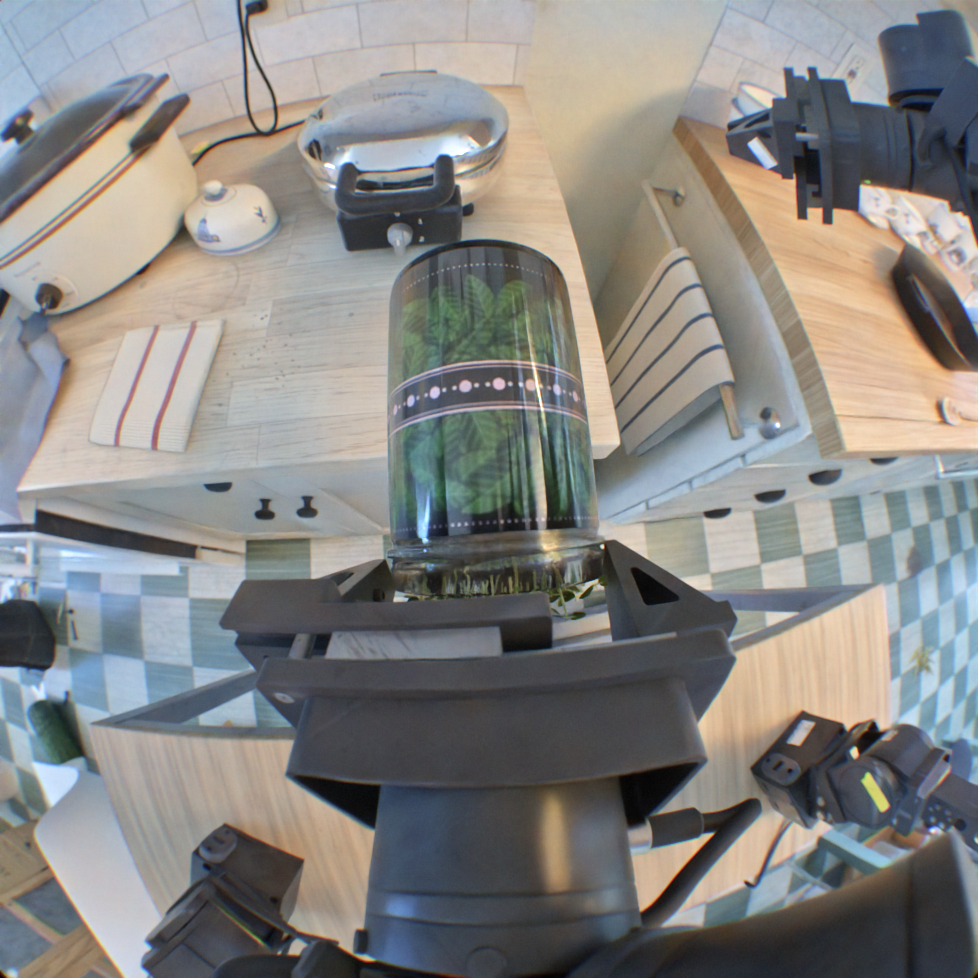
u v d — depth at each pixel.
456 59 0.393
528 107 0.427
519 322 0.126
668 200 0.594
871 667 0.357
